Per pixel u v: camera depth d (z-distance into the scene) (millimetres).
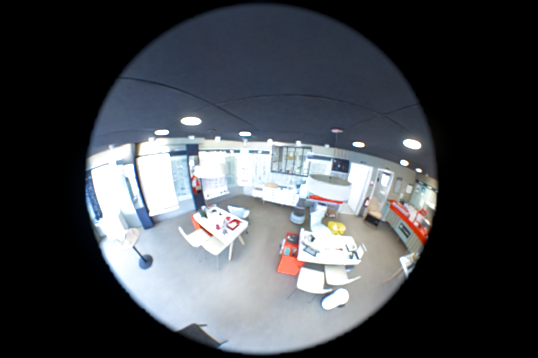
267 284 1254
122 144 933
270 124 1184
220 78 317
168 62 120
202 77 283
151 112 433
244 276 1385
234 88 417
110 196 825
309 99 475
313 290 704
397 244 1046
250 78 337
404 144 416
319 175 1370
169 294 595
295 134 1709
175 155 2346
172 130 1168
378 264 947
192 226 2440
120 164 1090
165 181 2240
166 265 1120
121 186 1139
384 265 805
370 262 1131
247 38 121
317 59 173
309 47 131
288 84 366
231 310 730
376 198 4444
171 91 308
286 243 1552
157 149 1947
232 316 627
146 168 1747
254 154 4094
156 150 1931
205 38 89
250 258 1789
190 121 911
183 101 457
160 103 375
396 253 818
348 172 2957
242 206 3804
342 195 849
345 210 3538
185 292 790
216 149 3300
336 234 2079
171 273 1015
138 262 754
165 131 1118
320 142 2283
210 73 269
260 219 3116
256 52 183
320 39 85
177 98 398
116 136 438
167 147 2159
